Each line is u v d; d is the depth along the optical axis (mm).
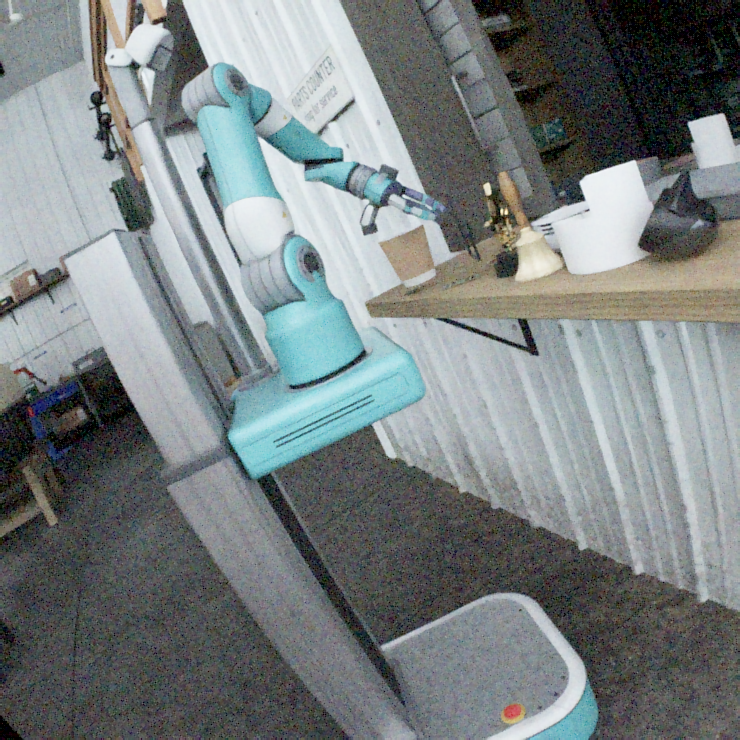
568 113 2690
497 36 2554
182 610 2144
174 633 1990
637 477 1242
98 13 3923
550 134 2708
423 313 1044
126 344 690
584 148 2728
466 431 1928
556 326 1254
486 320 1490
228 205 769
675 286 536
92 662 1930
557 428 1449
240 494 746
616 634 1240
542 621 1097
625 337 1080
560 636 1041
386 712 872
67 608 2496
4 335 7433
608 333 1118
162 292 791
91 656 1979
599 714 955
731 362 874
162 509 3403
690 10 3364
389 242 1157
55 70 7248
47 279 7389
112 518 3619
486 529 1917
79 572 2910
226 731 1379
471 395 1770
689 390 991
